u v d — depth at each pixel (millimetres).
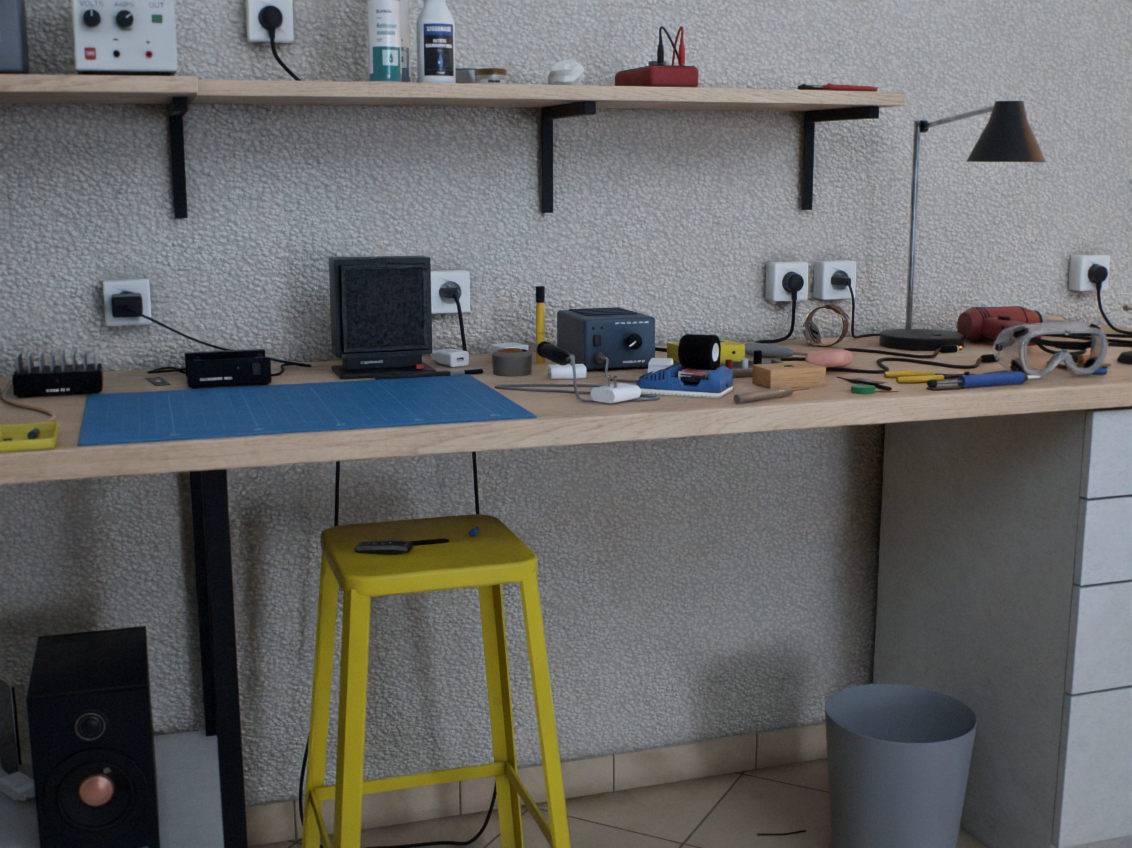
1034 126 2573
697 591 2526
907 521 2507
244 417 1699
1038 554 2137
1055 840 2134
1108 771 2131
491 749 2451
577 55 2264
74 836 1772
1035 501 2136
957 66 2496
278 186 2149
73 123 2036
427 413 1724
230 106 2104
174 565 2208
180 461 1563
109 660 1865
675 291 2400
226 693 1682
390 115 2185
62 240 2062
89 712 1751
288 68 2057
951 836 2172
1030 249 2621
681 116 2343
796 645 2618
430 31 1968
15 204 2031
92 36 1717
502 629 2088
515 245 2291
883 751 2106
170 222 2107
